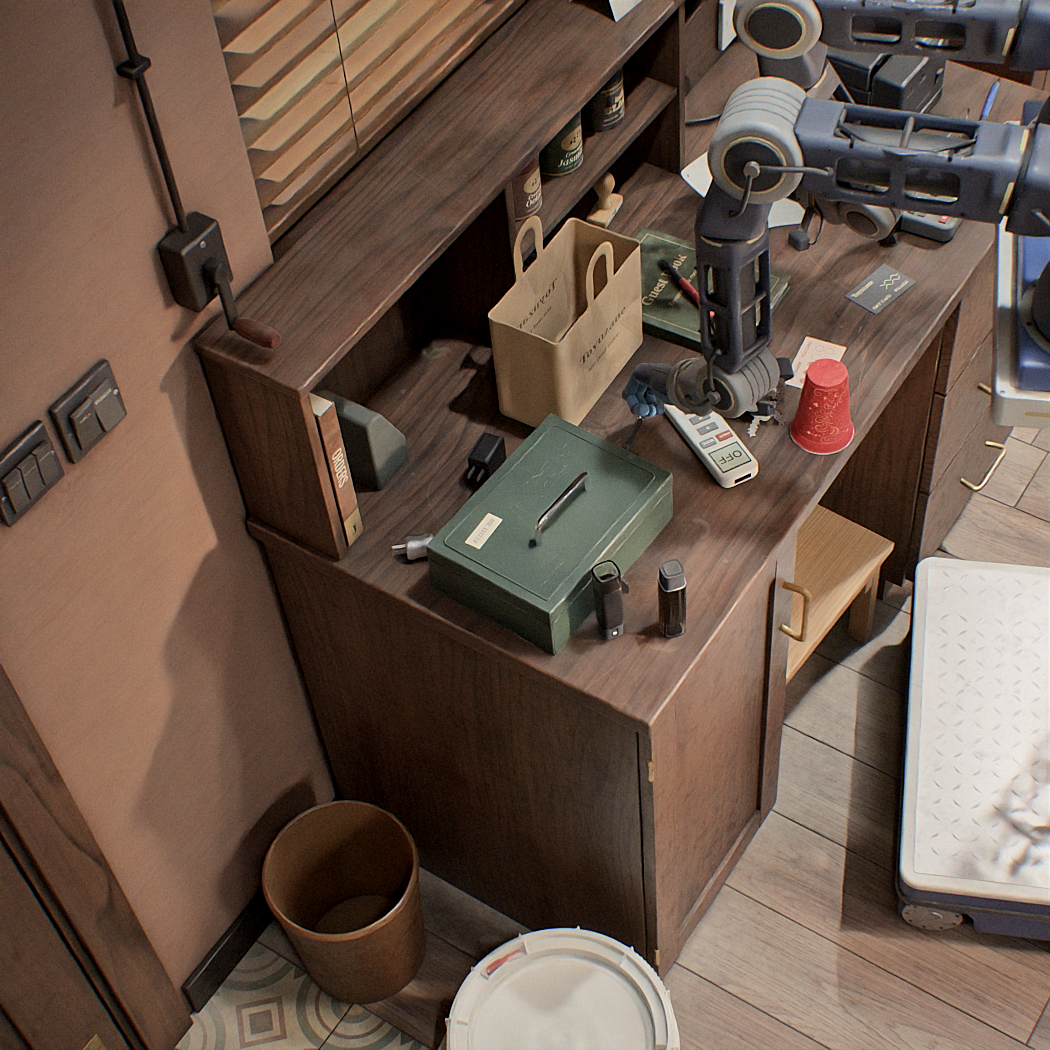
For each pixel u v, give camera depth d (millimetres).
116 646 2137
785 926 2729
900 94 2531
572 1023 2405
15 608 1942
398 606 2179
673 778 2231
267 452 2108
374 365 2357
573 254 2350
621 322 2311
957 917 2658
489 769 2404
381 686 2411
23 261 1734
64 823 2167
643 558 2178
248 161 1972
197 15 1803
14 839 2117
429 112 2273
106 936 2363
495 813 2501
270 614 2418
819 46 2033
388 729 2504
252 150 2065
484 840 2596
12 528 1883
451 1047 2360
